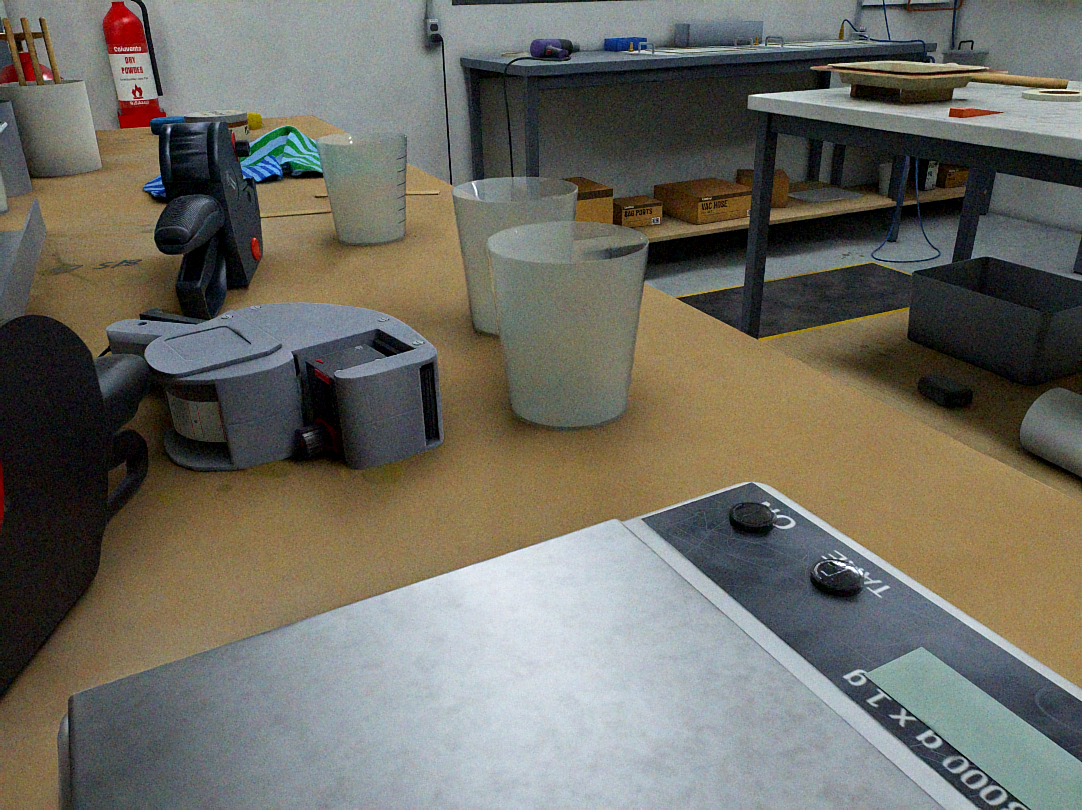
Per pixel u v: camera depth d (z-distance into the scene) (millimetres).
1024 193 4475
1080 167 1468
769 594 258
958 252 2665
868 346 2416
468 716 205
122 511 394
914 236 4253
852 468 415
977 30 4532
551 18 3686
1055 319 2064
